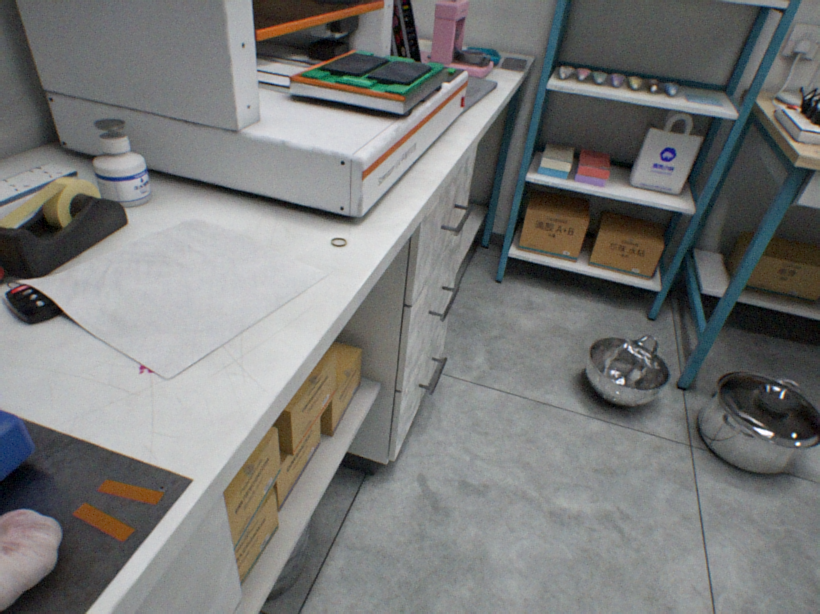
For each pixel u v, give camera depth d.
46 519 0.332
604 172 1.789
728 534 1.279
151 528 0.363
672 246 2.105
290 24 0.768
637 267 1.922
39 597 0.322
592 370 1.545
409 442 1.414
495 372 1.668
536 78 1.931
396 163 0.819
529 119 2.015
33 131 0.852
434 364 1.492
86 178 0.786
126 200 0.719
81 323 0.521
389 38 1.150
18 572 0.303
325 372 0.873
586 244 2.120
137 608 0.347
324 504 1.244
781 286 1.766
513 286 2.083
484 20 1.884
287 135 0.721
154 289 0.580
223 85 0.686
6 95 0.799
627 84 1.745
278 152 0.713
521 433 1.475
